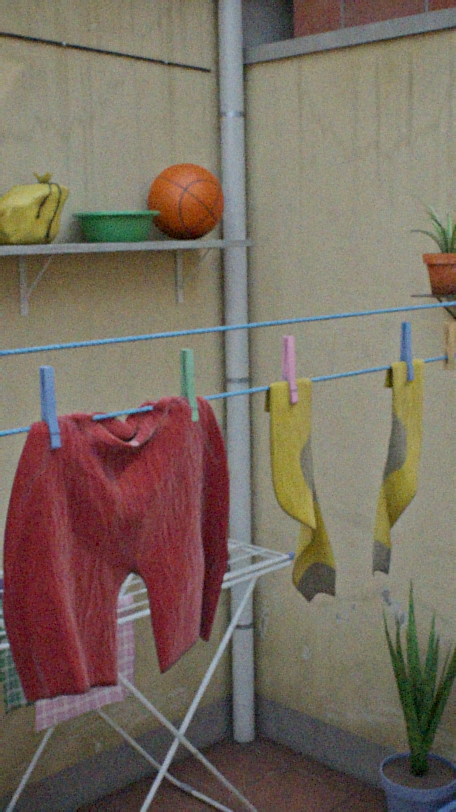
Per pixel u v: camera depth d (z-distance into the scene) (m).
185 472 1.187
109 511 1.114
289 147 3.361
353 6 3.311
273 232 3.460
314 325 3.383
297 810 3.319
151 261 3.338
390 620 3.312
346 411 3.332
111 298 3.240
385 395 3.211
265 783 3.489
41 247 2.733
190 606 1.214
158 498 1.157
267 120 3.414
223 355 3.608
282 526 3.608
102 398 3.255
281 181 3.405
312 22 3.439
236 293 3.509
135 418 1.144
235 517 3.640
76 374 3.175
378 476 3.272
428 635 3.210
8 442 3.029
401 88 3.021
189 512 1.197
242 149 3.447
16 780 3.171
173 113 3.338
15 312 3.000
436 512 3.128
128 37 3.181
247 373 3.574
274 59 3.350
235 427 3.585
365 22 3.286
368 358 3.240
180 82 3.345
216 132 3.477
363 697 3.438
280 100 3.362
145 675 3.504
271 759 3.648
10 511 1.038
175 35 3.310
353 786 3.456
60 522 1.075
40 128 2.995
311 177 3.311
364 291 3.217
